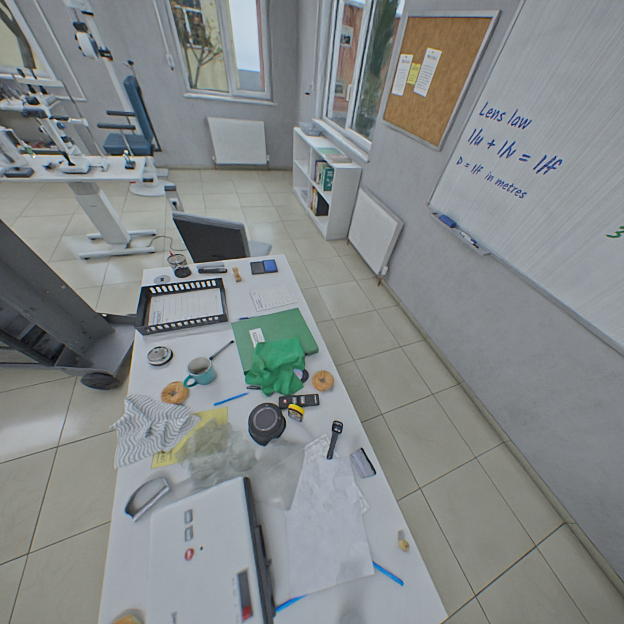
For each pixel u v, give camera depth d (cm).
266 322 106.5
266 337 100.9
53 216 259.6
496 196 131.3
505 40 112.6
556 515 137.3
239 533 56.4
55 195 286.8
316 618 55.5
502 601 111.9
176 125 341.5
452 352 186.6
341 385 94.7
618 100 86.5
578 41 92.2
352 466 76.8
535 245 119.4
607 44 86.0
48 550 104.2
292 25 308.0
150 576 50.4
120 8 255.7
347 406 89.5
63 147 167.8
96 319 151.0
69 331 140.0
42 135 302.1
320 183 284.7
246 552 54.5
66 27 253.0
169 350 92.2
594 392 111.7
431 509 131.6
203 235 143.8
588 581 120.4
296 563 60.8
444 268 176.3
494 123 124.6
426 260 191.0
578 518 129.4
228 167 403.5
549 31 98.8
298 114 371.7
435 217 163.8
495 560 121.1
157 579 50.2
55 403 141.8
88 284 204.0
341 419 86.0
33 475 119.6
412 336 212.8
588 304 105.9
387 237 216.3
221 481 69.9
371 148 224.6
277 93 353.7
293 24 307.6
